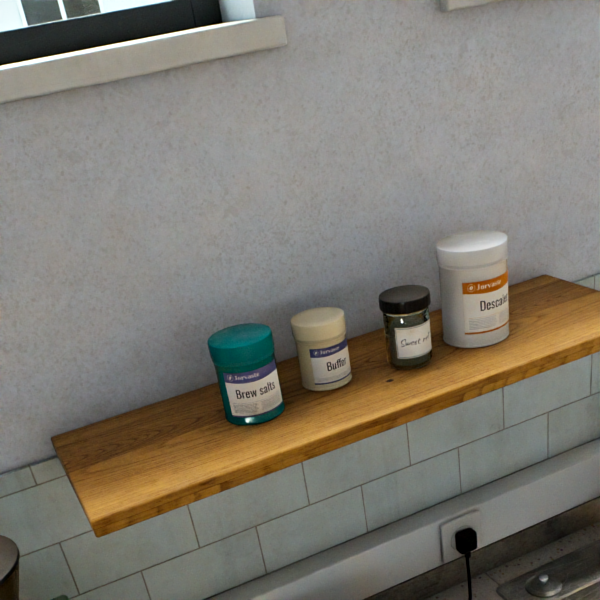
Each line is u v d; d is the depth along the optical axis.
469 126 1.214
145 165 1.044
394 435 1.394
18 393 1.101
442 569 1.579
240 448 1.025
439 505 1.501
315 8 1.049
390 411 1.048
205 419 1.113
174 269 1.118
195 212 1.097
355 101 1.124
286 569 1.408
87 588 1.267
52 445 1.153
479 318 1.149
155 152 1.043
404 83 1.143
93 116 0.994
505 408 1.475
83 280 1.073
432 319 1.294
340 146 1.143
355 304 1.262
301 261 1.193
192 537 1.309
